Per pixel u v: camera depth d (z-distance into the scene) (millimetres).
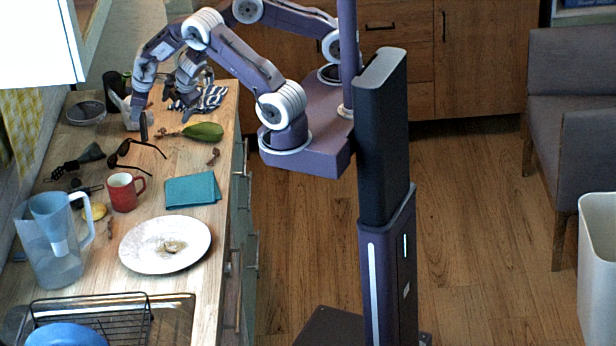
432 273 4071
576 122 3623
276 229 4386
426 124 4989
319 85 2954
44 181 3175
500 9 4389
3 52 2471
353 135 2761
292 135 2656
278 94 2618
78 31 2494
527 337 3738
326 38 2888
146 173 3143
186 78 2987
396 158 2842
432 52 4499
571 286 3947
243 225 3601
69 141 3360
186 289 2697
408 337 3223
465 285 3997
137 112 3005
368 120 2670
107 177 3166
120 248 2831
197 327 2573
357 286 4041
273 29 4420
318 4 4352
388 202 2850
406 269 3068
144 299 2674
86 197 2717
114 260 2823
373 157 2731
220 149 3249
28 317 2656
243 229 3591
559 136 3970
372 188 2792
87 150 3284
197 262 2787
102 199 3070
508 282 3993
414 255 3125
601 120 3618
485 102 4648
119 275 2767
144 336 2567
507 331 3771
